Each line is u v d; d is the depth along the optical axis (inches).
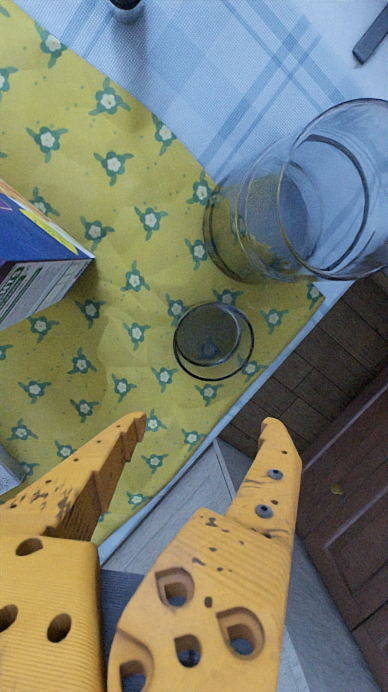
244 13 6.63
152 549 44.63
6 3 6.17
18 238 3.80
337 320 45.68
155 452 9.60
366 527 32.67
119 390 8.90
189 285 8.20
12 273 3.23
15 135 6.86
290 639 22.87
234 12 6.61
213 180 7.54
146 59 6.71
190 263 8.04
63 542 1.99
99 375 8.70
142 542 47.37
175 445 9.59
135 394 8.98
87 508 3.18
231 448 49.16
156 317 8.37
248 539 1.98
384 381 41.54
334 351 47.18
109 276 7.94
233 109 7.14
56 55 6.49
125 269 7.93
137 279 8.03
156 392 9.03
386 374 41.94
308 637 24.32
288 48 6.90
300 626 24.78
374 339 47.19
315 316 8.84
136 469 9.72
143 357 8.67
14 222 4.35
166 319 8.42
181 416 9.32
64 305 8.05
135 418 4.41
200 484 44.33
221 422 9.57
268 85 7.07
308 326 8.93
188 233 7.81
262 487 2.94
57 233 6.38
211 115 7.14
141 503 10.12
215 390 9.16
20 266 3.29
